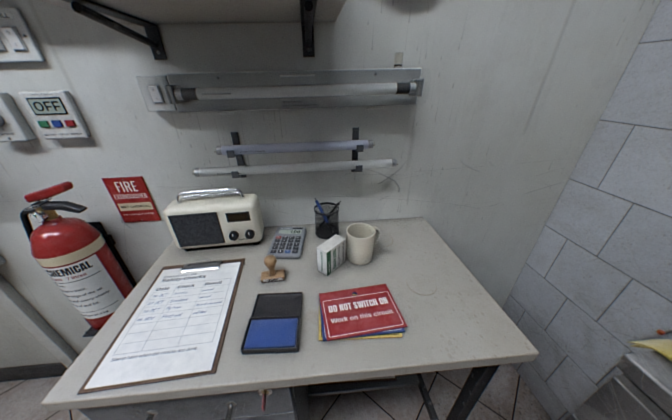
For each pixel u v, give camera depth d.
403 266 0.661
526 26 0.626
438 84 0.677
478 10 0.600
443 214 0.903
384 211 0.874
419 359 0.443
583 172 0.822
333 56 0.623
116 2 0.403
